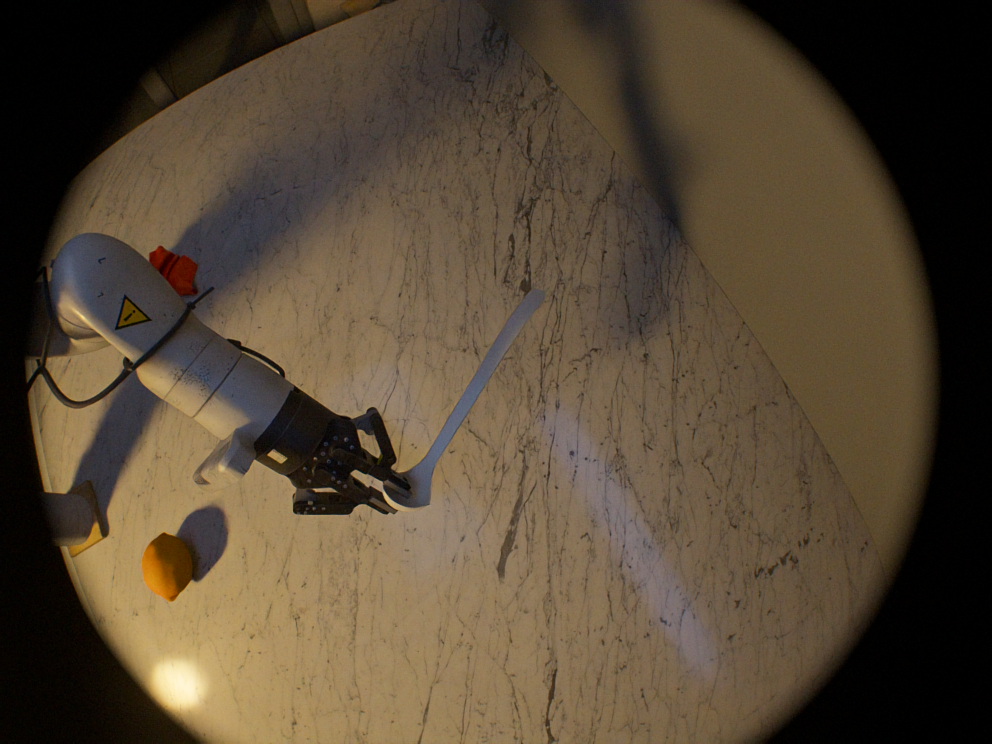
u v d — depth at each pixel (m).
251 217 0.723
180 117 0.793
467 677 0.547
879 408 0.487
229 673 0.543
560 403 0.639
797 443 0.622
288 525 0.597
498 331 0.667
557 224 0.714
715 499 0.603
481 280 0.689
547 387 0.645
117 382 0.255
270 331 0.669
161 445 0.624
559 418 0.634
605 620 0.564
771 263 0.559
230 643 0.554
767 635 0.553
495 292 0.684
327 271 0.694
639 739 0.521
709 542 0.588
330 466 0.382
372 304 0.679
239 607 0.567
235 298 0.684
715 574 0.577
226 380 0.302
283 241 0.709
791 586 0.569
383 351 0.660
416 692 0.542
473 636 0.561
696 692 0.536
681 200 0.664
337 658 0.552
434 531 0.595
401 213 0.720
